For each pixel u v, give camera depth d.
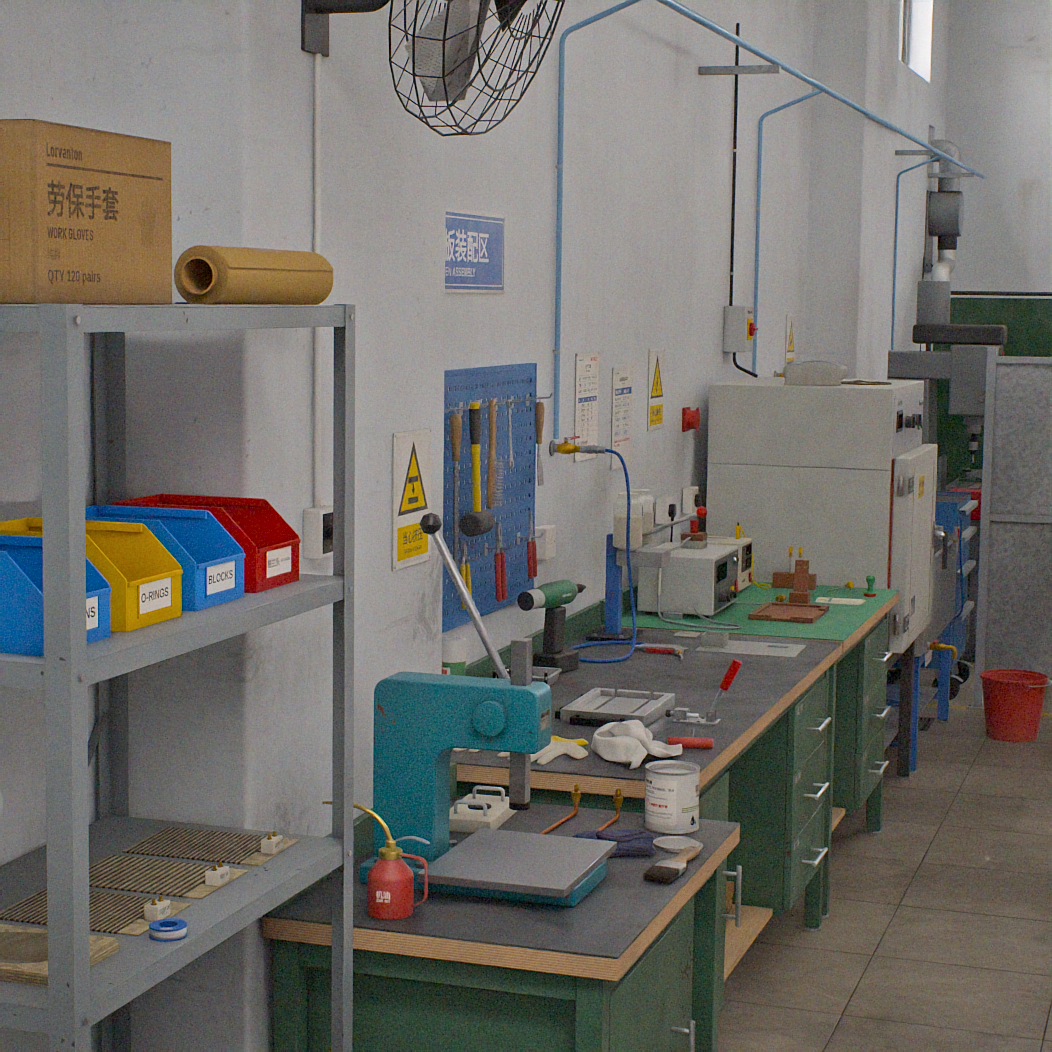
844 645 5.865
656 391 6.610
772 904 5.416
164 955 2.662
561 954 3.231
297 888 3.050
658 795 3.941
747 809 5.411
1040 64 13.018
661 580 6.228
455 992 3.368
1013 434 8.958
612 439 6.148
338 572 3.196
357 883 3.580
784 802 5.376
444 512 4.767
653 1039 3.569
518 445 5.258
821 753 5.759
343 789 3.194
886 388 6.893
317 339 3.489
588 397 5.886
